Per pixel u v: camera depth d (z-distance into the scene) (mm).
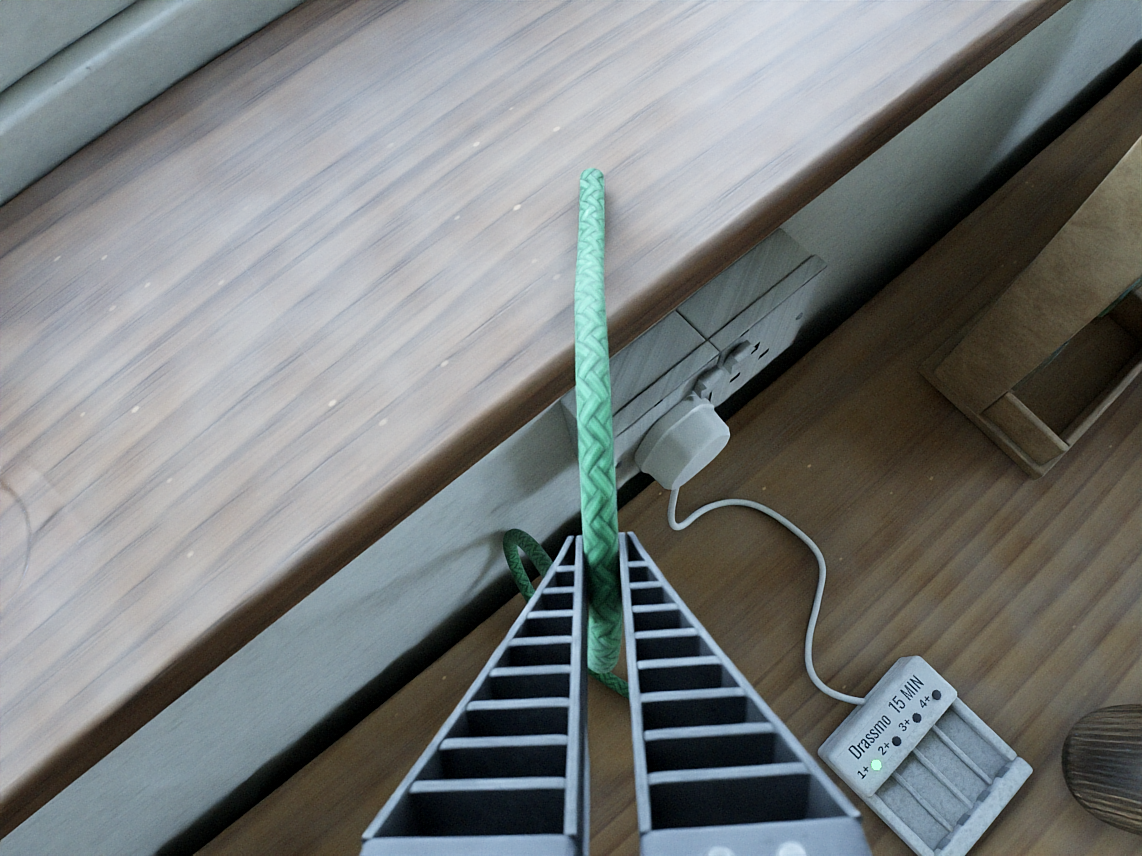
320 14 311
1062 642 443
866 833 416
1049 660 440
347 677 443
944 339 525
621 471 372
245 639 233
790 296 372
